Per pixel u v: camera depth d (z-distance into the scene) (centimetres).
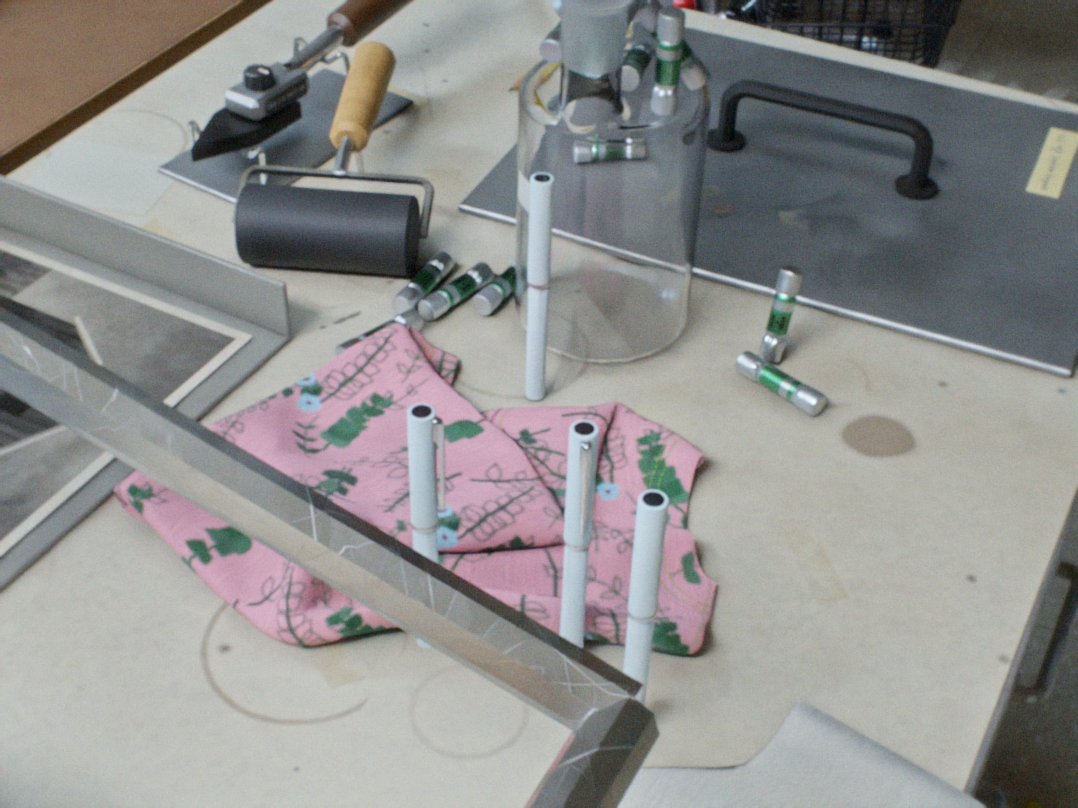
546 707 34.0
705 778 64.7
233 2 119.9
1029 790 162.3
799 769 65.1
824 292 91.2
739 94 101.1
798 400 83.0
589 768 32.2
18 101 107.4
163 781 64.4
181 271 88.5
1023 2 307.4
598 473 78.9
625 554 73.5
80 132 104.4
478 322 89.2
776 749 66.0
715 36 116.2
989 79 282.3
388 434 79.9
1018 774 163.9
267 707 67.5
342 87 109.2
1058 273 93.3
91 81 109.8
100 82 109.7
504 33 117.0
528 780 64.9
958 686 69.3
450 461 76.7
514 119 107.1
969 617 72.5
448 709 67.6
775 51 114.5
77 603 71.9
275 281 84.9
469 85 110.7
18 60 111.9
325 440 79.6
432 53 114.3
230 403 83.1
